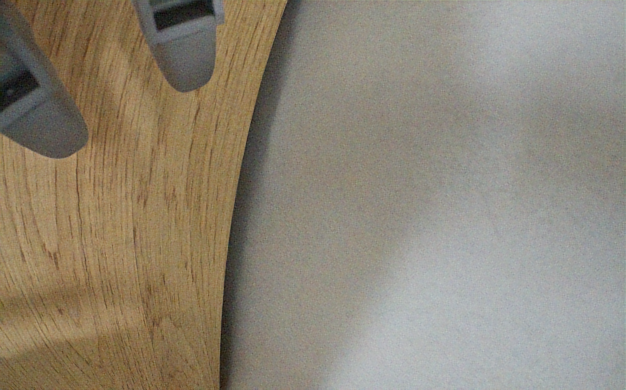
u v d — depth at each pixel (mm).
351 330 133
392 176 114
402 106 107
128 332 136
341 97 131
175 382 193
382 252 119
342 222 136
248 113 151
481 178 85
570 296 58
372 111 118
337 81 132
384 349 117
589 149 53
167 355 174
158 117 109
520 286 73
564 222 62
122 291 126
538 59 61
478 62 79
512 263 76
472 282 88
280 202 172
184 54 60
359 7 116
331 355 145
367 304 125
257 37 129
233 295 235
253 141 193
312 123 148
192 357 200
